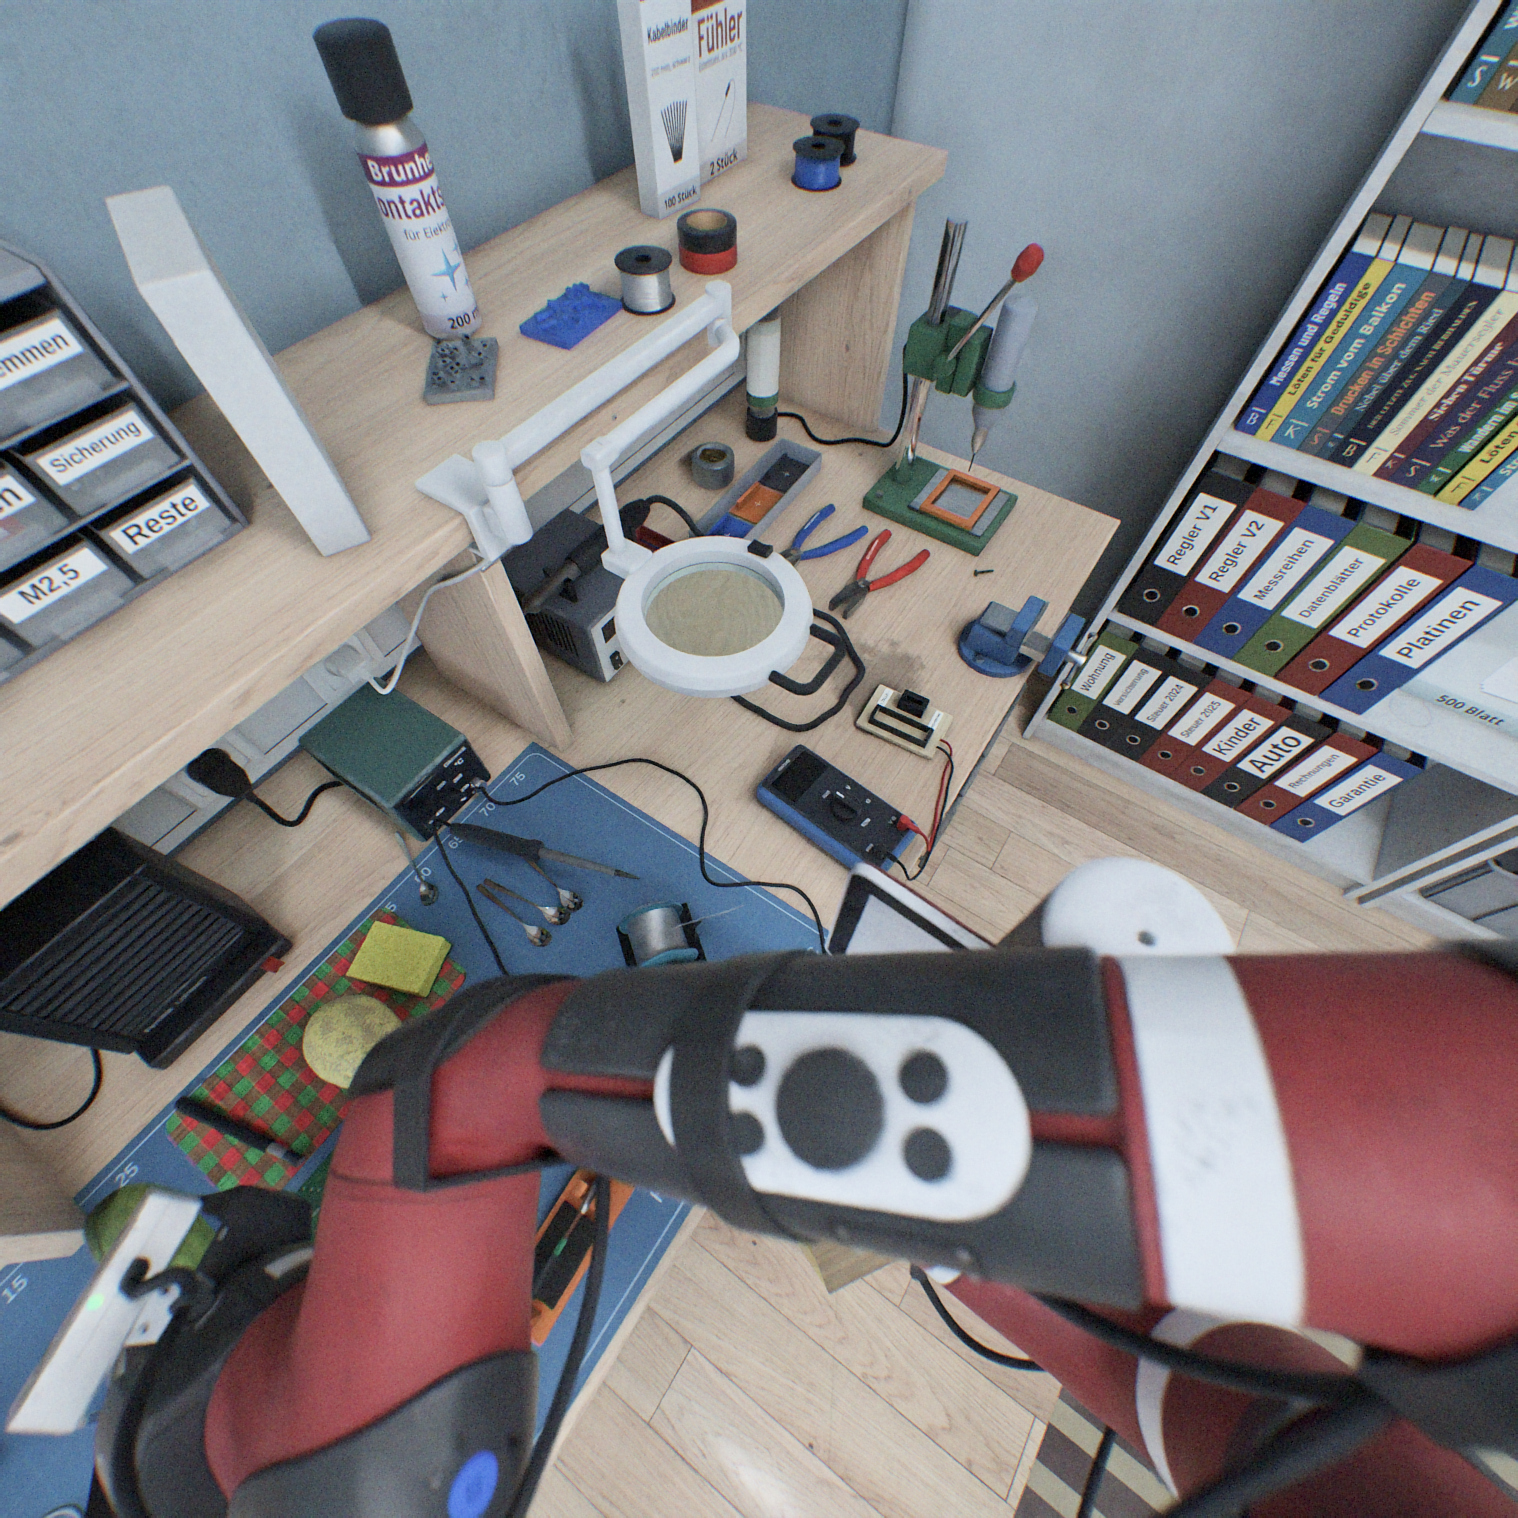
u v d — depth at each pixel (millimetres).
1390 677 1161
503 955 711
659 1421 1099
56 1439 522
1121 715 1548
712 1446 1084
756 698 881
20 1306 563
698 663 529
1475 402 882
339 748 725
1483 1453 1080
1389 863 1453
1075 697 1586
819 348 1104
